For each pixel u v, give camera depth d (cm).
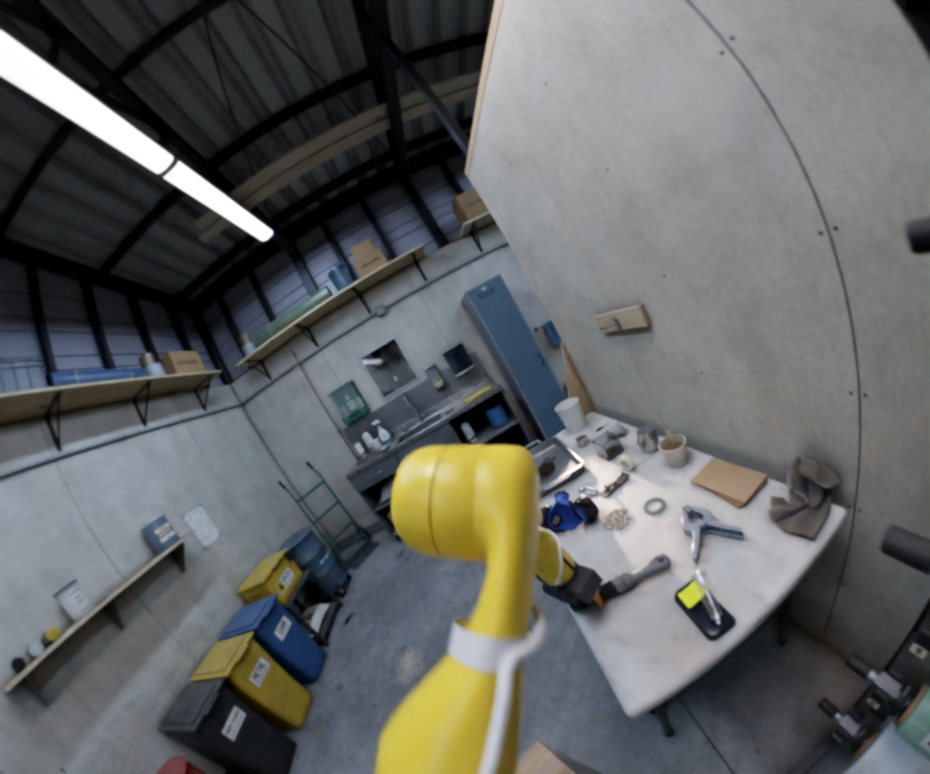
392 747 10.4
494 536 17.1
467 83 181.8
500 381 320.4
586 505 77.4
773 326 42.8
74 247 109.0
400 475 20.7
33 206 61.8
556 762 27.2
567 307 125.3
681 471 77.3
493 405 294.2
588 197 73.1
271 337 266.6
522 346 272.9
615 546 68.2
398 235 299.4
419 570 217.9
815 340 35.0
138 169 114.5
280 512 263.0
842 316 28.3
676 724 53.8
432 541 18.9
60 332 104.2
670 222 53.9
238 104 126.2
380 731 93.5
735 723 42.7
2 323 57.3
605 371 124.2
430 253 306.4
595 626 50.7
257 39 94.5
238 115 133.9
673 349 76.3
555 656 104.0
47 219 77.0
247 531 208.7
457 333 309.4
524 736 74.2
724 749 37.6
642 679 35.3
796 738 26.2
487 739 10.3
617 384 119.8
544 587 53.7
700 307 59.4
